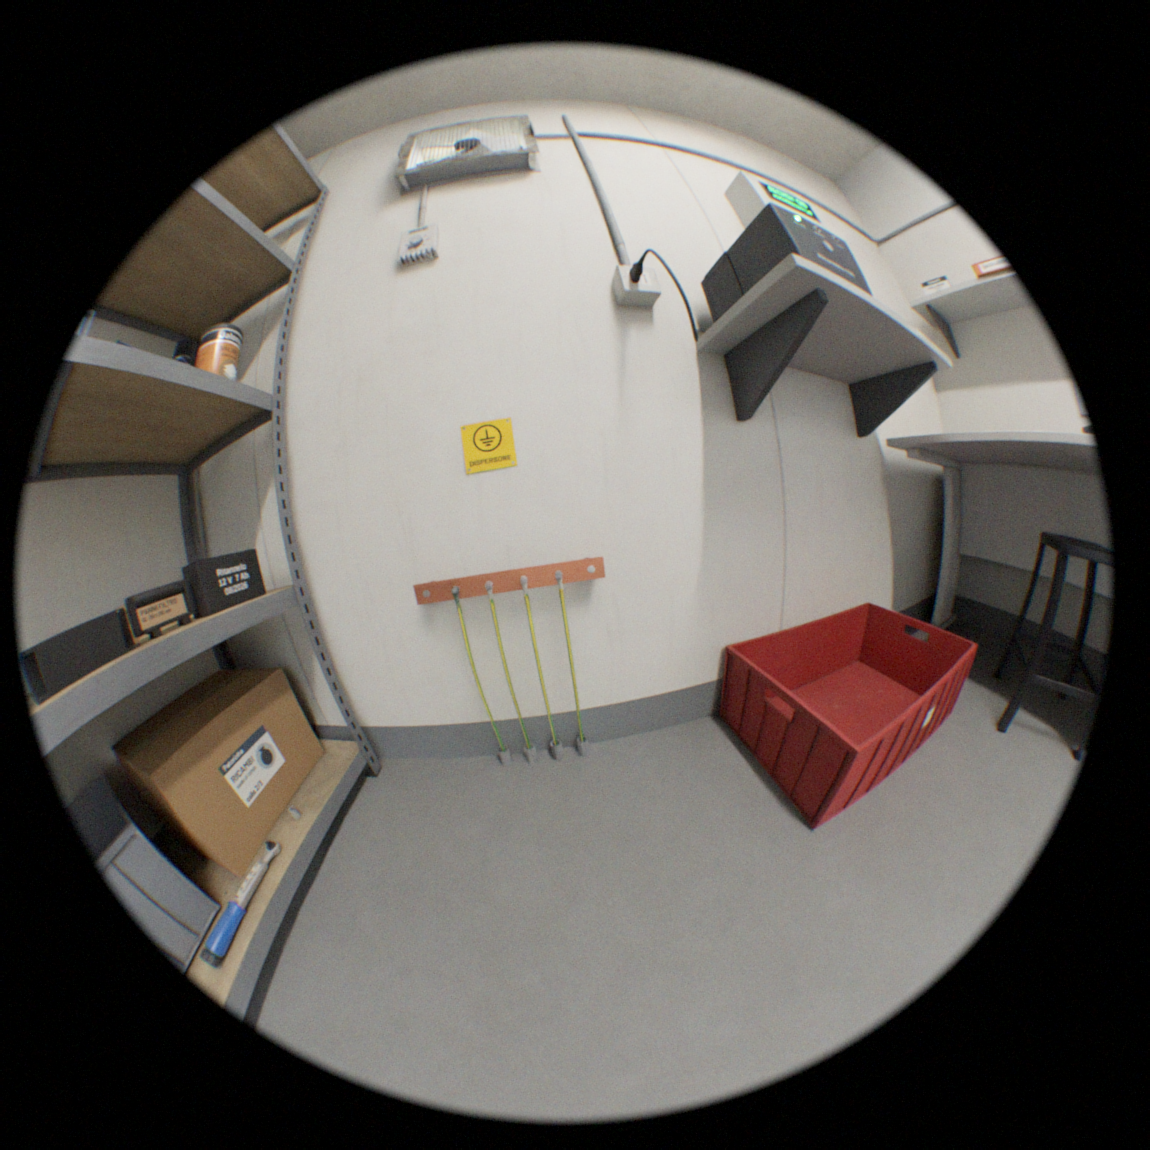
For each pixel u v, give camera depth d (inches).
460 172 11.38
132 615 5.56
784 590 25.44
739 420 21.16
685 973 6.28
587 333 19.03
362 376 18.17
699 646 25.91
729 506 23.14
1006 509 12.15
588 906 11.81
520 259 16.64
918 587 28.35
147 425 6.74
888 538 25.61
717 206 14.55
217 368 9.84
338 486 20.16
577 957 8.41
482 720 25.93
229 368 10.92
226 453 17.53
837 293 8.16
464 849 16.45
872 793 12.38
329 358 17.21
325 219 11.13
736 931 7.90
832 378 20.35
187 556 16.53
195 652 8.90
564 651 24.88
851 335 11.88
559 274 17.36
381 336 17.42
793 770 15.85
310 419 18.41
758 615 25.80
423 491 21.03
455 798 21.53
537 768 24.86
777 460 22.47
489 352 18.88
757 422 21.56
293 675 23.51
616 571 23.66
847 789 11.76
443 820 19.09
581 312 18.50
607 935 9.68
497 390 19.73
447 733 26.02
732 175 12.01
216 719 11.02
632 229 16.03
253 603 14.26
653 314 18.80
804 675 27.23
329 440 19.14
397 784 22.77
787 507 23.57
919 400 21.30
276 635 22.41
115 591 7.36
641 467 21.93
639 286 16.30
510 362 19.24
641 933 9.46
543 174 12.95
